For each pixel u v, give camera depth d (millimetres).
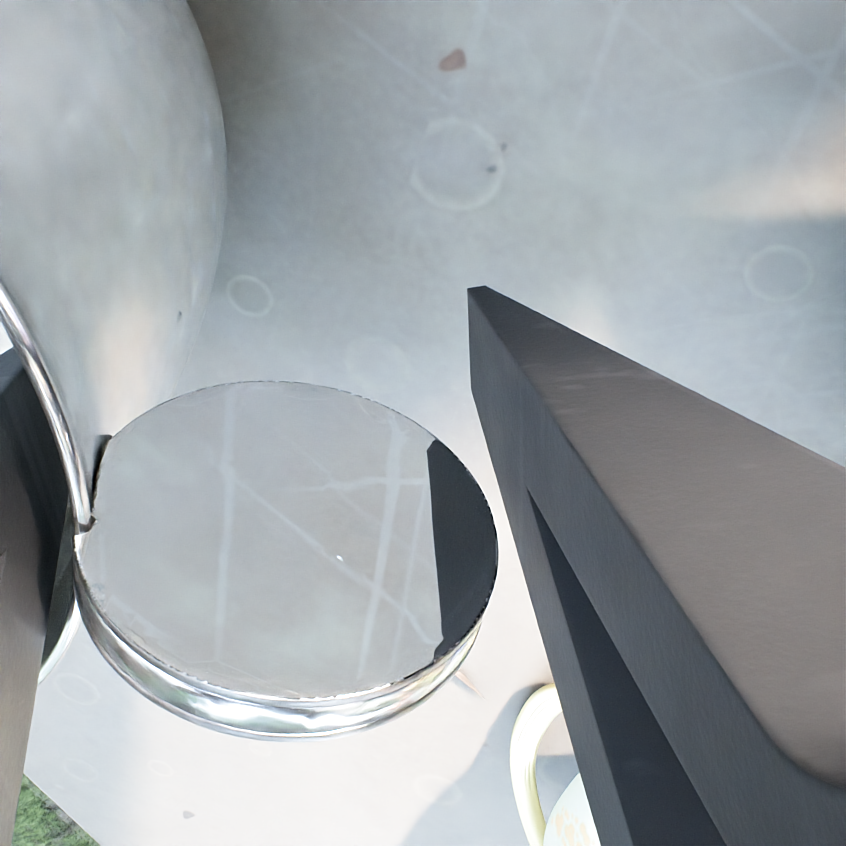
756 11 115
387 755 213
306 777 224
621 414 72
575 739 82
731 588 55
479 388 96
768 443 67
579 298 141
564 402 74
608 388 75
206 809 241
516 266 140
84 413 81
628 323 142
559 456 73
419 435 94
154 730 227
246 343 158
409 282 145
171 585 79
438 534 87
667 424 70
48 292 77
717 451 67
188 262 100
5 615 82
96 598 77
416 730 206
